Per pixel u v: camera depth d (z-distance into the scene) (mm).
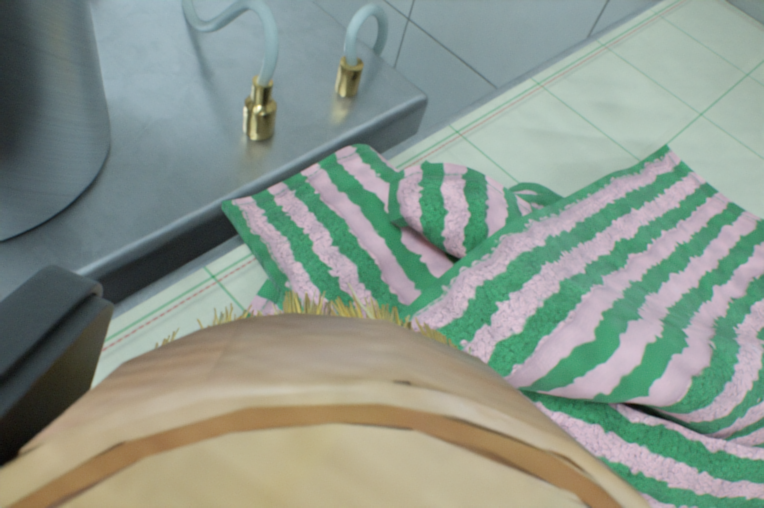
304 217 253
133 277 441
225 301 235
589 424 209
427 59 737
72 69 372
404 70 772
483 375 52
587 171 325
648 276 260
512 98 347
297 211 257
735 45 440
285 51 581
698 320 241
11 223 397
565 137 337
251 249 242
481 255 213
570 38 598
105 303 64
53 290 61
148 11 570
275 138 514
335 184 266
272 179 491
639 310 218
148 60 533
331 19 625
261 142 508
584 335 197
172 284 235
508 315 199
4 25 309
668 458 202
